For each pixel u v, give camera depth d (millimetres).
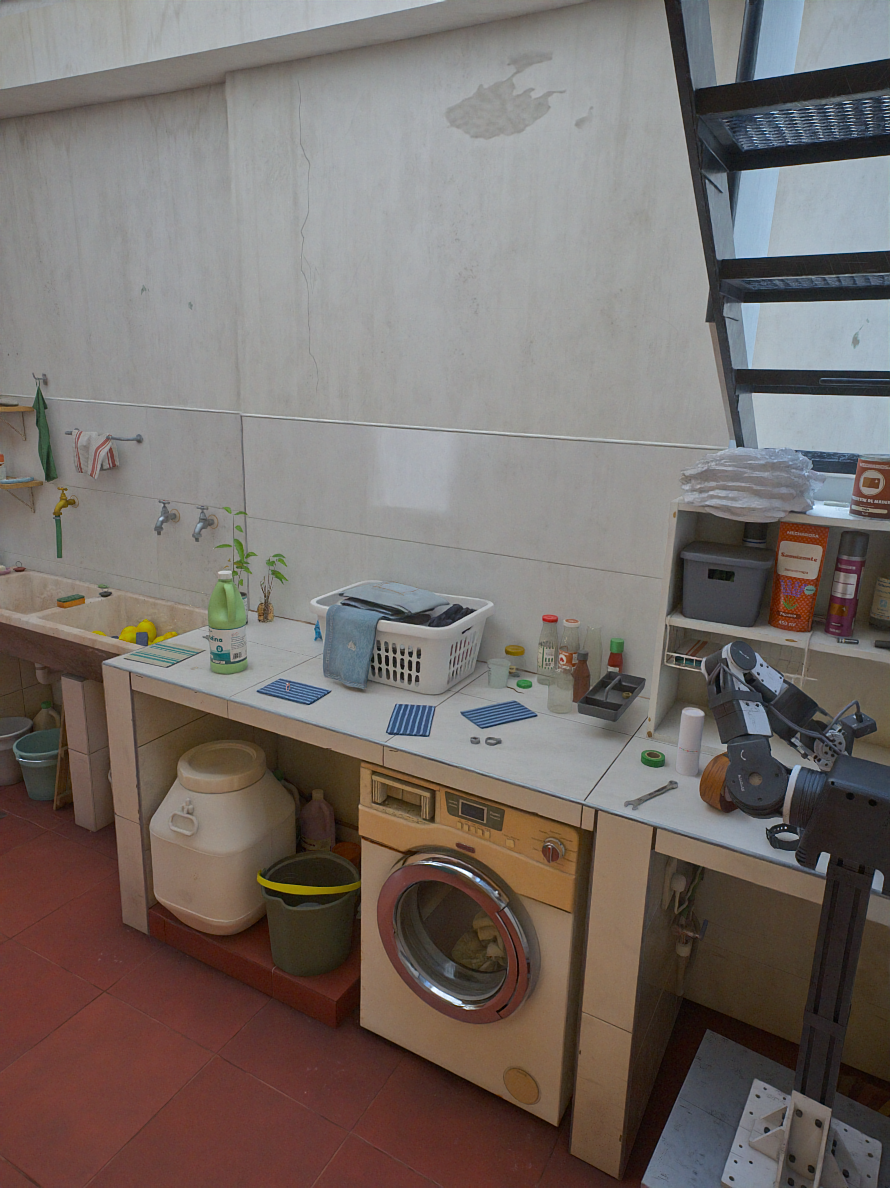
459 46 2153
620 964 1771
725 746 1971
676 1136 1497
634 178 2010
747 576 1848
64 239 3138
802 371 1634
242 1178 1886
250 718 2181
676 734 2027
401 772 2005
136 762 2474
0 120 3160
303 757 3024
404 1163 1927
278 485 2789
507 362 2279
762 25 1465
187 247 2849
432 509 2502
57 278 3206
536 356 2233
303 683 2302
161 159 2818
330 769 2969
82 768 3146
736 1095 1585
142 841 2548
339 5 2129
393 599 2314
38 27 2657
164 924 2589
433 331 2372
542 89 2072
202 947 2514
